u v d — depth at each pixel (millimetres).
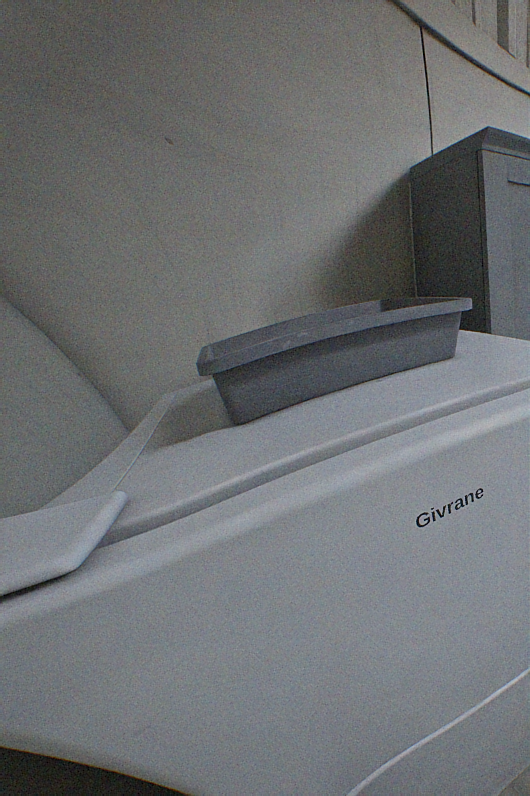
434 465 321
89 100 475
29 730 174
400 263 921
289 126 600
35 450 385
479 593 430
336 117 644
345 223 772
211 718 237
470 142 609
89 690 182
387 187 796
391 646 360
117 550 184
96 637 174
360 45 632
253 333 543
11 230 468
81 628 168
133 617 181
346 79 633
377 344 459
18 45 446
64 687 175
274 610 253
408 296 977
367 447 310
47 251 484
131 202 511
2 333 437
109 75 480
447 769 614
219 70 531
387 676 373
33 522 193
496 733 693
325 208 720
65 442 428
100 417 522
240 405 360
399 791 512
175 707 215
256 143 578
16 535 182
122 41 481
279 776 309
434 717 480
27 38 448
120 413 580
